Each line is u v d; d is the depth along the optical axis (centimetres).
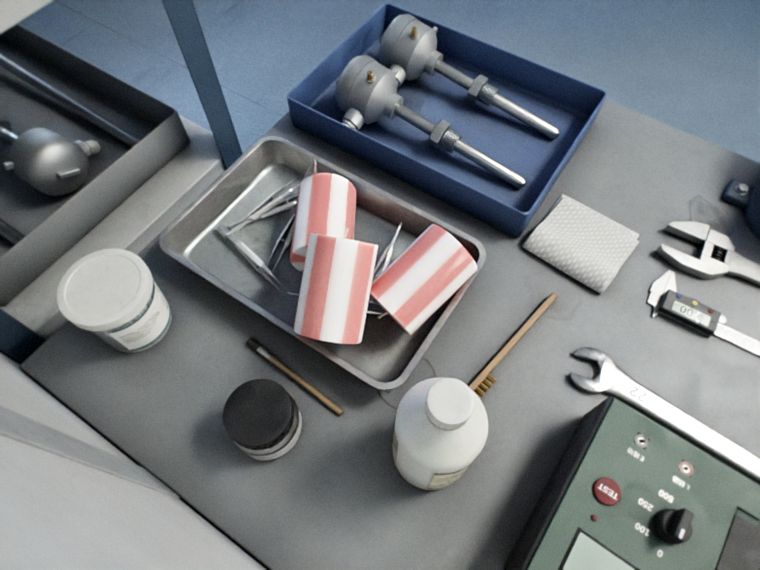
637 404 53.3
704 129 190.1
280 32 216.1
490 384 54.1
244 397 48.3
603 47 212.1
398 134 72.1
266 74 203.7
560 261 60.9
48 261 64.6
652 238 64.2
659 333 58.0
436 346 57.2
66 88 80.6
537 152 70.5
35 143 64.3
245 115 192.8
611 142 71.9
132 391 54.6
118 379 55.2
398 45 71.1
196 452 51.6
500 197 66.8
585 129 67.3
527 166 69.3
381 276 53.7
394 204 62.1
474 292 60.4
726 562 40.5
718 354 56.8
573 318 58.9
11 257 60.0
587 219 64.8
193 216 61.8
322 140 71.9
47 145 64.4
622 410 46.2
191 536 36.8
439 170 69.0
